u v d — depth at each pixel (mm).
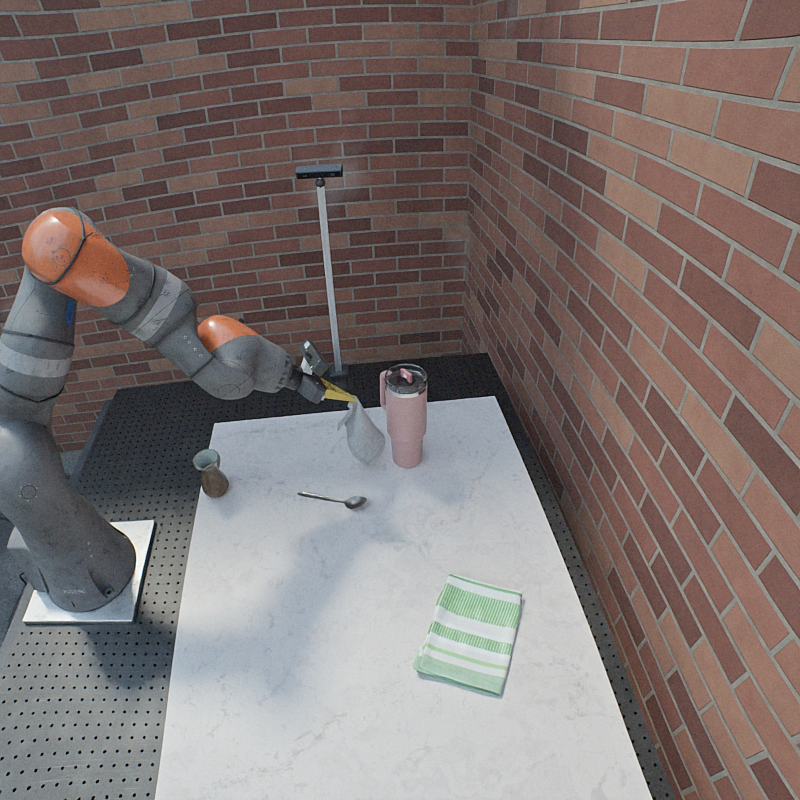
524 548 1131
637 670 1045
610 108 922
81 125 1689
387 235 2214
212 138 1832
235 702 857
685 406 847
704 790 777
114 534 1055
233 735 806
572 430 1373
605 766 741
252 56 1657
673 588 907
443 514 1217
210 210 2020
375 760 777
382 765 770
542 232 1410
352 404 1198
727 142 625
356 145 1944
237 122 1810
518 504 1234
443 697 869
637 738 773
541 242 1429
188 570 1092
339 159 1972
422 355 2641
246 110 1786
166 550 1135
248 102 1767
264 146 1890
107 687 864
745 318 662
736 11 562
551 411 1515
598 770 737
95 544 972
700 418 804
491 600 1013
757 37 539
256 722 828
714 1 593
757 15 535
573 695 853
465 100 1874
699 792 791
